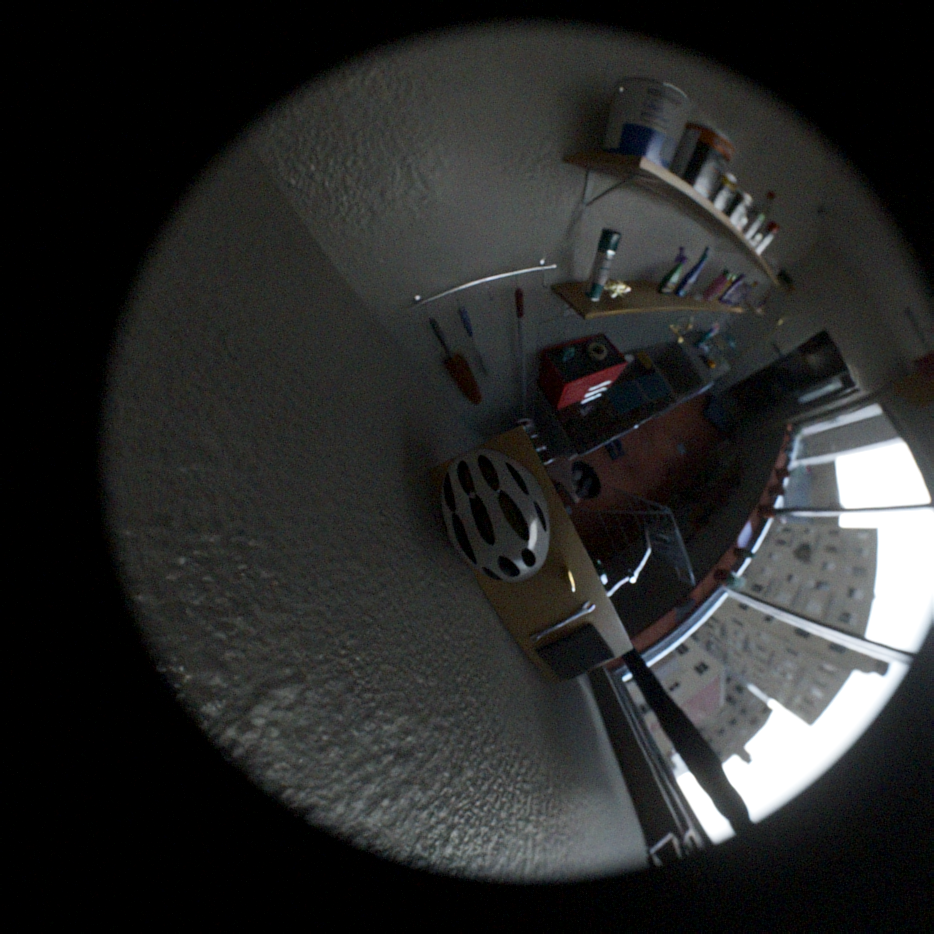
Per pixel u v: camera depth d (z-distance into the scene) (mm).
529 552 233
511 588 296
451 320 431
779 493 595
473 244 246
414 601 140
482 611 246
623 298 432
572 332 719
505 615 279
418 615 131
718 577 559
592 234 283
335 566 81
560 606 285
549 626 272
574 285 439
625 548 1571
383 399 266
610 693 324
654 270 439
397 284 250
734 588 437
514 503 229
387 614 99
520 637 264
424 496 290
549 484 348
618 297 432
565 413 963
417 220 142
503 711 92
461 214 167
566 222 241
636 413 973
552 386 851
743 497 947
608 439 930
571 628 270
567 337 743
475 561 206
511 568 218
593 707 243
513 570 215
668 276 381
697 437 1883
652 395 998
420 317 368
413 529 216
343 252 113
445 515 224
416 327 389
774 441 1052
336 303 147
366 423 202
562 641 252
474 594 261
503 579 203
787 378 1261
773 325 690
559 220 234
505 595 291
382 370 285
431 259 239
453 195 122
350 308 187
